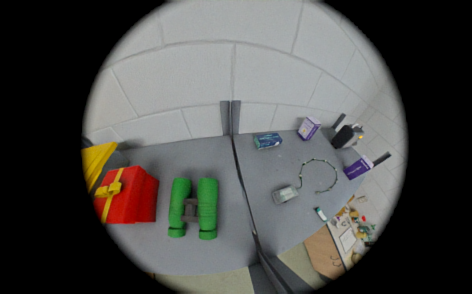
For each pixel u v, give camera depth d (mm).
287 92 323
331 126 621
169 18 78
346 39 142
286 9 102
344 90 347
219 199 217
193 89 239
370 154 566
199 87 240
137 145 304
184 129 338
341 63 225
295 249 928
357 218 541
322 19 108
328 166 317
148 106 217
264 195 235
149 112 232
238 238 154
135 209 100
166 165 260
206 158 304
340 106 451
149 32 82
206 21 111
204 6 82
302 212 198
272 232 165
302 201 221
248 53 196
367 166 195
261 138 353
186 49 149
